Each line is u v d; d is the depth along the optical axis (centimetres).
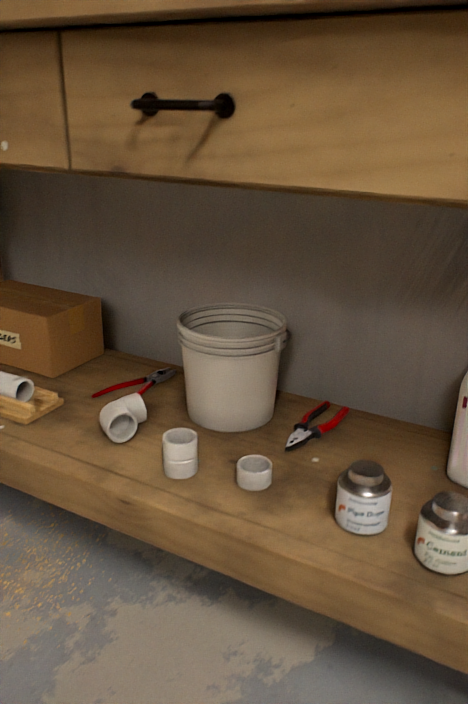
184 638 95.3
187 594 103.7
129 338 157.5
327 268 124.9
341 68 58.3
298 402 125.5
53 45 73.4
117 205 145.7
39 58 75.0
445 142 56.0
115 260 151.5
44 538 116.4
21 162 81.9
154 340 153.6
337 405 124.5
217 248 136.1
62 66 74.7
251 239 131.2
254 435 112.9
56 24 71.1
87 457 105.4
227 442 110.5
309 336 131.9
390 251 117.5
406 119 57.0
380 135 58.5
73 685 87.4
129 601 102.1
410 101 56.3
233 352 106.6
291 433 113.7
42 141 79.0
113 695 86.1
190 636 95.6
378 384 127.7
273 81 61.9
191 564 110.4
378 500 84.8
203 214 135.0
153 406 123.1
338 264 123.5
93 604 101.4
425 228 113.0
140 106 65.7
